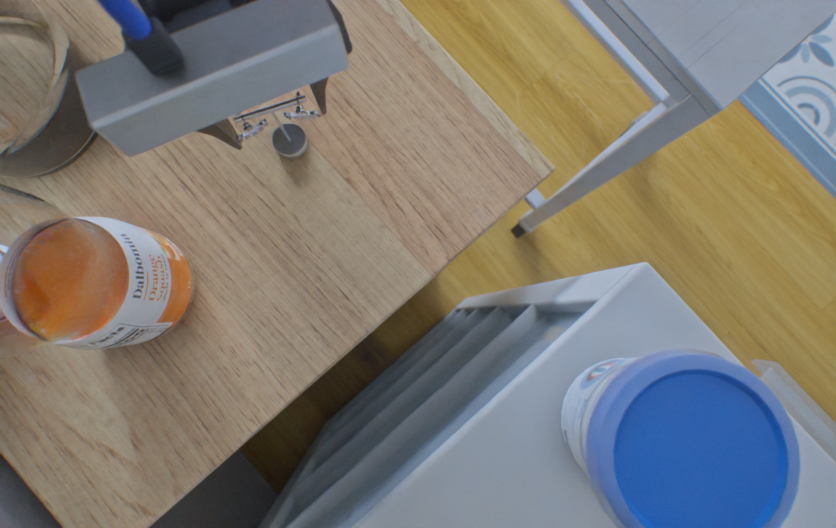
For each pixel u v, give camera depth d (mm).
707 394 232
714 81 465
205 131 311
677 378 233
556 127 1249
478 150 409
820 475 314
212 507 703
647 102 1265
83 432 375
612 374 264
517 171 408
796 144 1268
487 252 1210
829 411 1204
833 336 1223
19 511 405
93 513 369
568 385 313
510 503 305
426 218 401
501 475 306
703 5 472
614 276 349
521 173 408
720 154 1259
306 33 189
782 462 230
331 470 630
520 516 304
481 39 1264
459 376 481
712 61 467
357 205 400
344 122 407
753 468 230
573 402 286
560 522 305
